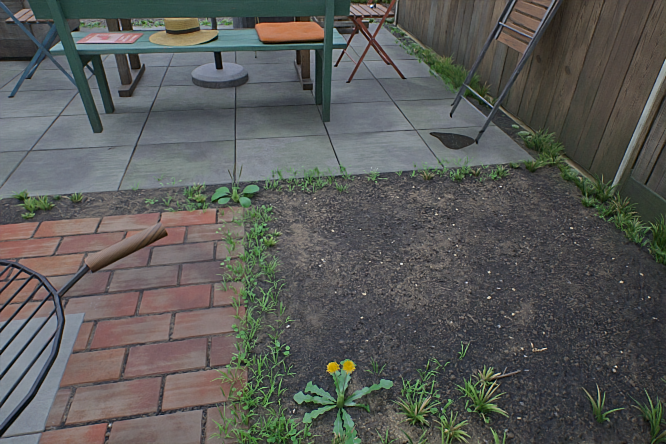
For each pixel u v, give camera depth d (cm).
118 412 115.9
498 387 124.8
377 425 115.0
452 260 169.3
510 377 127.5
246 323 141.5
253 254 169.1
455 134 261.2
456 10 344.9
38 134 248.1
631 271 166.1
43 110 275.7
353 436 109.5
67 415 115.2
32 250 167.5
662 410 120.3
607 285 159.8
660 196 180.7
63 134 248.8
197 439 110.6
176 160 227.5
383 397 121.5
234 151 237.6
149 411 116.4
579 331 142.1
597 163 214.2
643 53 184.2
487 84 308.6
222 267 160.8
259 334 138.1
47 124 259.1
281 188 208.0
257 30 255.7
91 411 116.0
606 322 145.4
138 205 194.1
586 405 120.9
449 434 111.1
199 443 109.8
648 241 178.5
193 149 237.9
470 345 136.3
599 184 200.2
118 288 152.3
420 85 330.1
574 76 224.7
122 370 126.5
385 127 267.0
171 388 121.8
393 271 163.2
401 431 113.8
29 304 145.5
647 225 186.8
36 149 233.4
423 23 411.6
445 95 314.0
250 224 184.7
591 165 218.8
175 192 203.8
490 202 202.5
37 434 110.2
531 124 262.9
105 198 198.1
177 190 205.2
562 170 225.8
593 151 216.1
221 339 135.8
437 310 148.0
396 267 165.0
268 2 224.9
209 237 176.5
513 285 158.6
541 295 154.8
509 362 131.7
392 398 121.4
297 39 243.5
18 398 118.1
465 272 163.8
